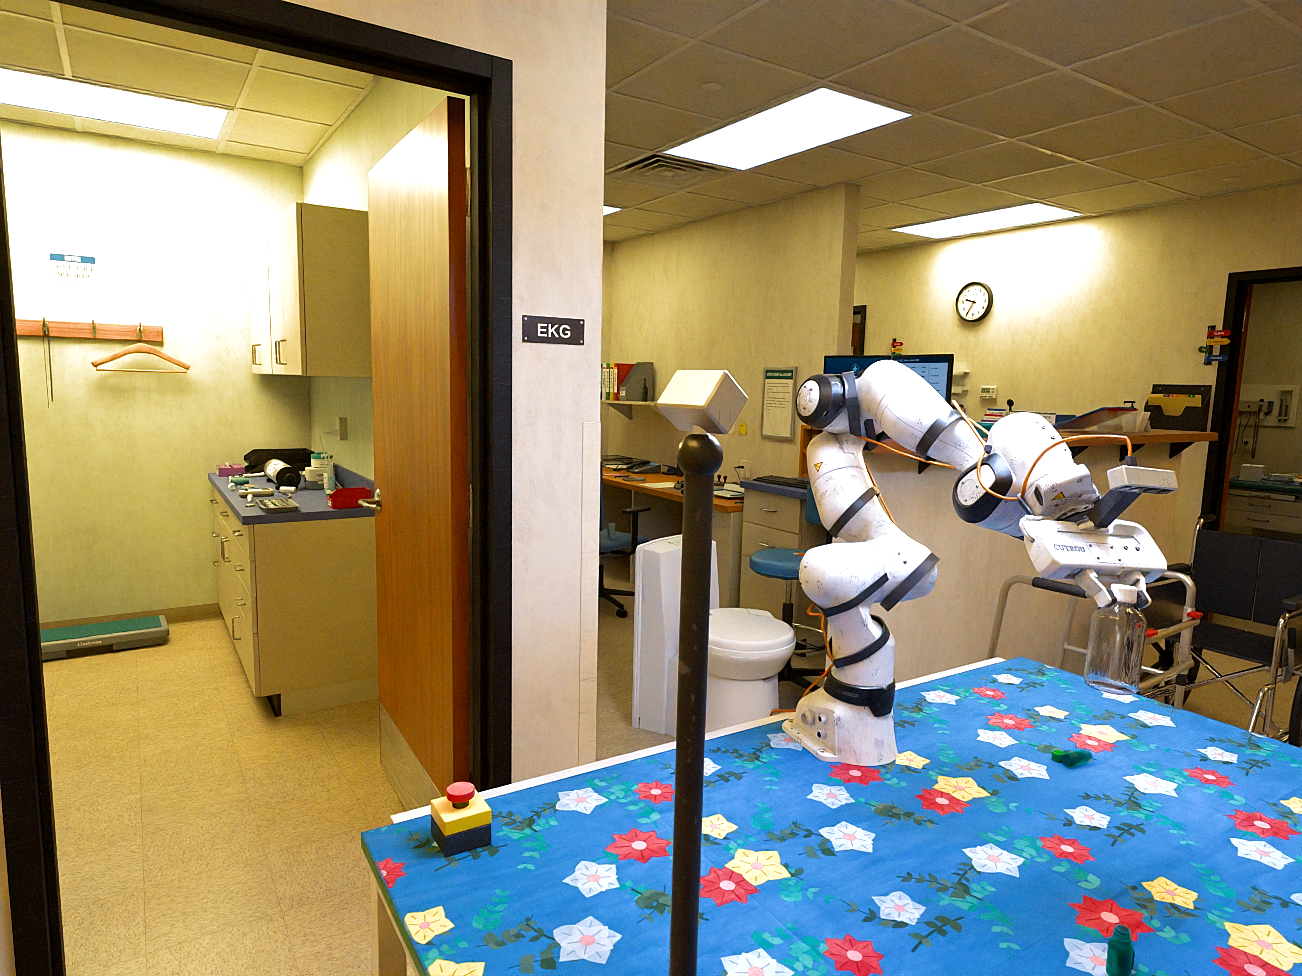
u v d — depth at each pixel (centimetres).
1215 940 99.0
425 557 228.2
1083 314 543.2
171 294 433.3
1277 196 449.6
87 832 249.3
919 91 319.8
